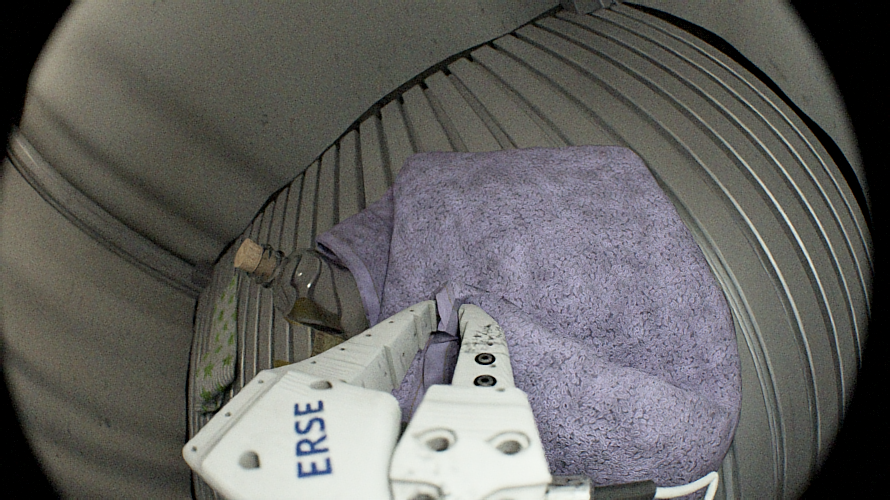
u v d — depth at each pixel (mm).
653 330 92
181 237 418
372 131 323
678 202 124
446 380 113
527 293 116
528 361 92
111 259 314
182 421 331
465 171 164
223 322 339
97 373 214
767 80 333
